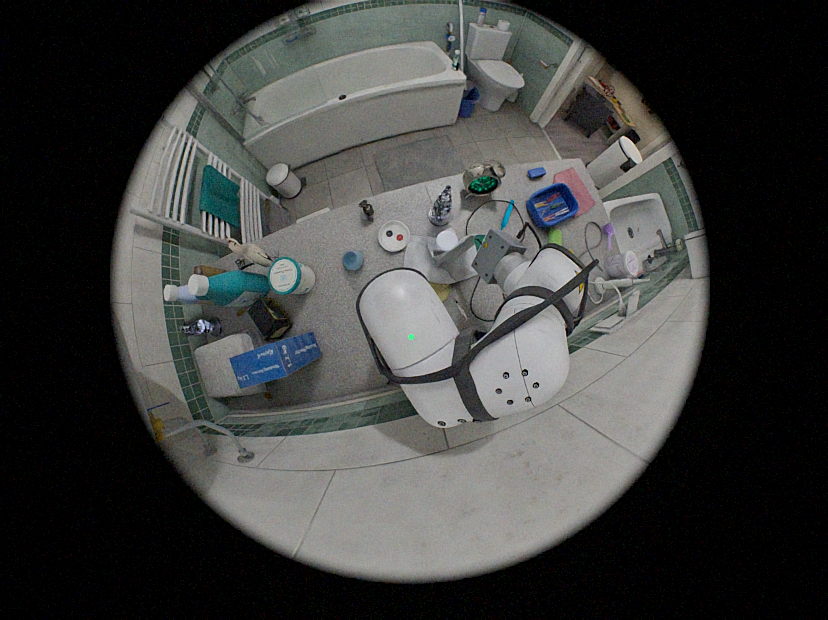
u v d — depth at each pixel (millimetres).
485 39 1071
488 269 415
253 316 587
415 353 181
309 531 141
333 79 1356
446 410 172
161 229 487
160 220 431
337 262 675
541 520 105
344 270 672
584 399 268
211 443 368
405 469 266
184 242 620
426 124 1595
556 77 1079
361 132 1497
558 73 1028
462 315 657
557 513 104
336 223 686
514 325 150
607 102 1178
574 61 806
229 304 542
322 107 1118
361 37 1035
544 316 167
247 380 434
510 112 1714
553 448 204
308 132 1301
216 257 824
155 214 401
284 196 1598
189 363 524
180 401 414
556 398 312
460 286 665
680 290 357
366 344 652
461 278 644
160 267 477
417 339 181
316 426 478
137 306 342
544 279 224
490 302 659
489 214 684
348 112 1251
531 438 245
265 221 1366
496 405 147
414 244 659
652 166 713
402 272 209
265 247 683
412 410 468
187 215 643
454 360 169
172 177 466
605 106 1174
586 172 702
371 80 1484
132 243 333
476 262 444
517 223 681
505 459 225
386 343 190
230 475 240
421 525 151
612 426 176
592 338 466
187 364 513
